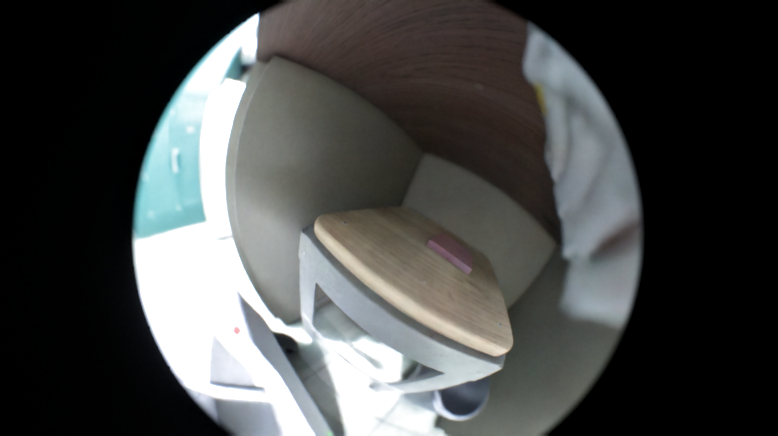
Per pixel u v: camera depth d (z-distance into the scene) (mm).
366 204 371
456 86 56
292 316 305
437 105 114
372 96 135
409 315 88
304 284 169
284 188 154
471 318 80
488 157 189
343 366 256
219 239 281
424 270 126
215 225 232
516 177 164
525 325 170
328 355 275
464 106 86
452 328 71
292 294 276
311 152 158
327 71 53
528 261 277
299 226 221
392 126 252
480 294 116
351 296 106
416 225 245
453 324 73
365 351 349
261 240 150
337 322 428
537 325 116
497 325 72
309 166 172
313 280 146
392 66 51
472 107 79
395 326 88
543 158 53
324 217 143
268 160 102
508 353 147
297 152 137
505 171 185
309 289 162
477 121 102
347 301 110
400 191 488
